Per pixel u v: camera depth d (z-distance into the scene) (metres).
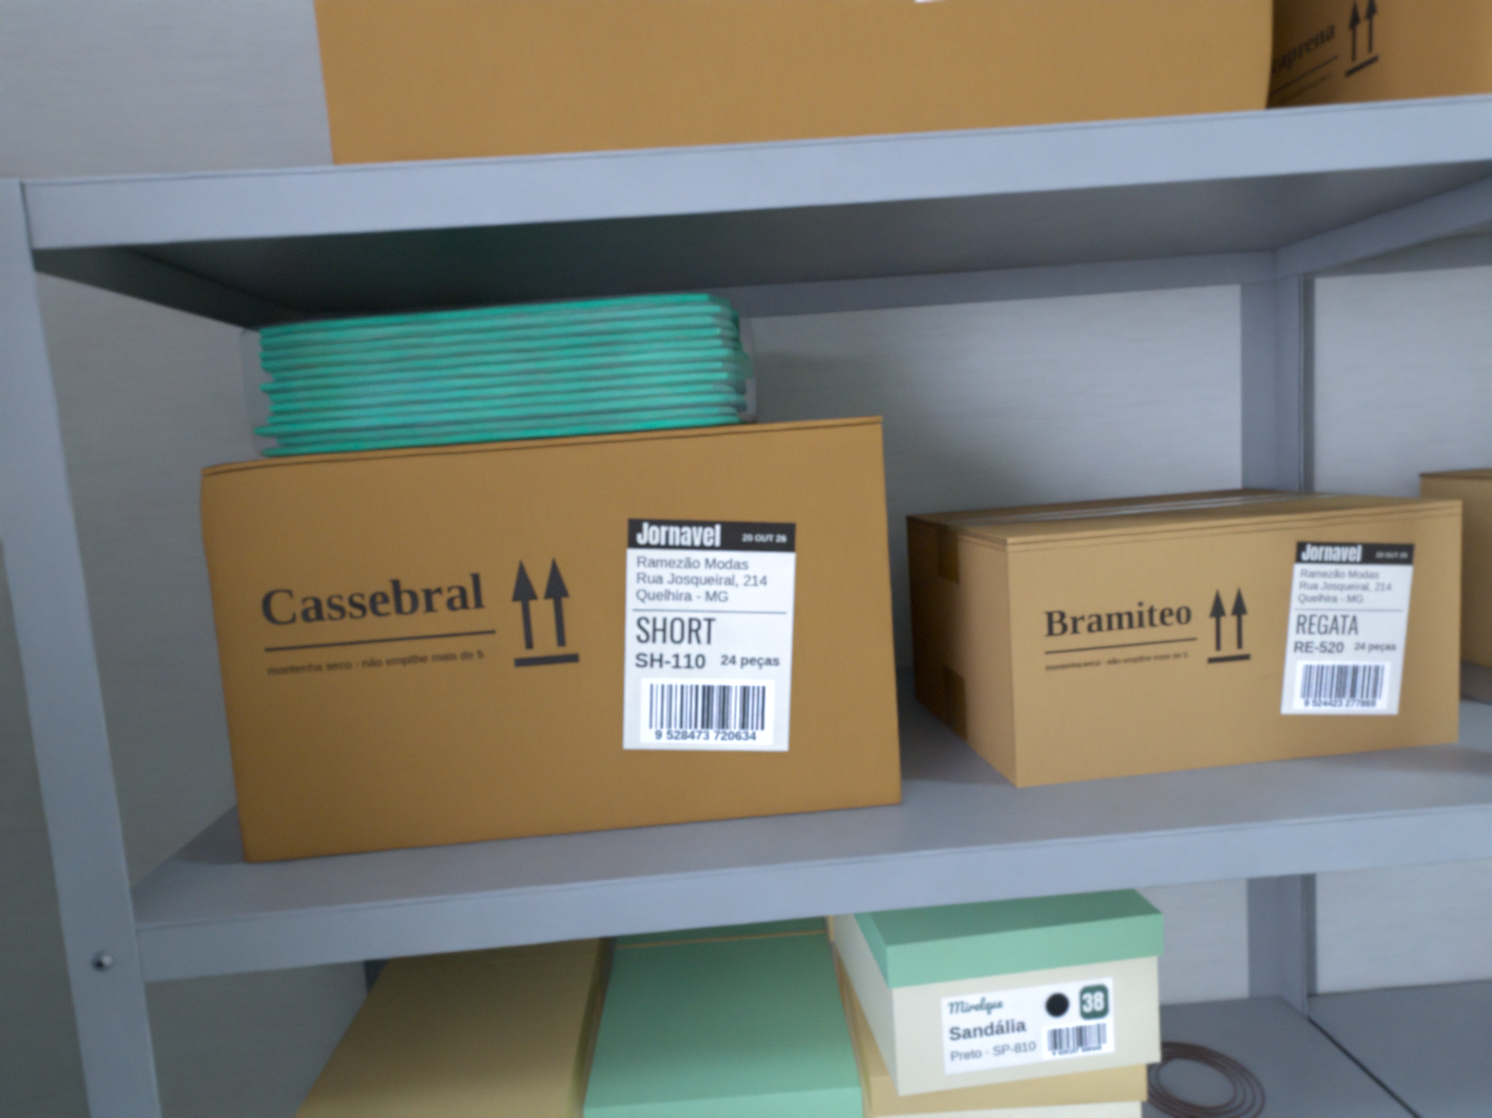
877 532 0.570
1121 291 0.905
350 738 0.568
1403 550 0.615
